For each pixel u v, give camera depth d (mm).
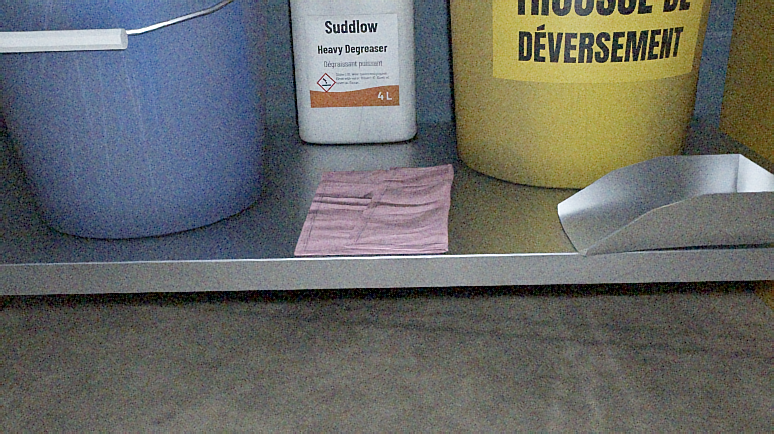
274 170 833
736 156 647
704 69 1056
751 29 976
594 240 619
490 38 722
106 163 619
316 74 886
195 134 635
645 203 653
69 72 582
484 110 760
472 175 795
